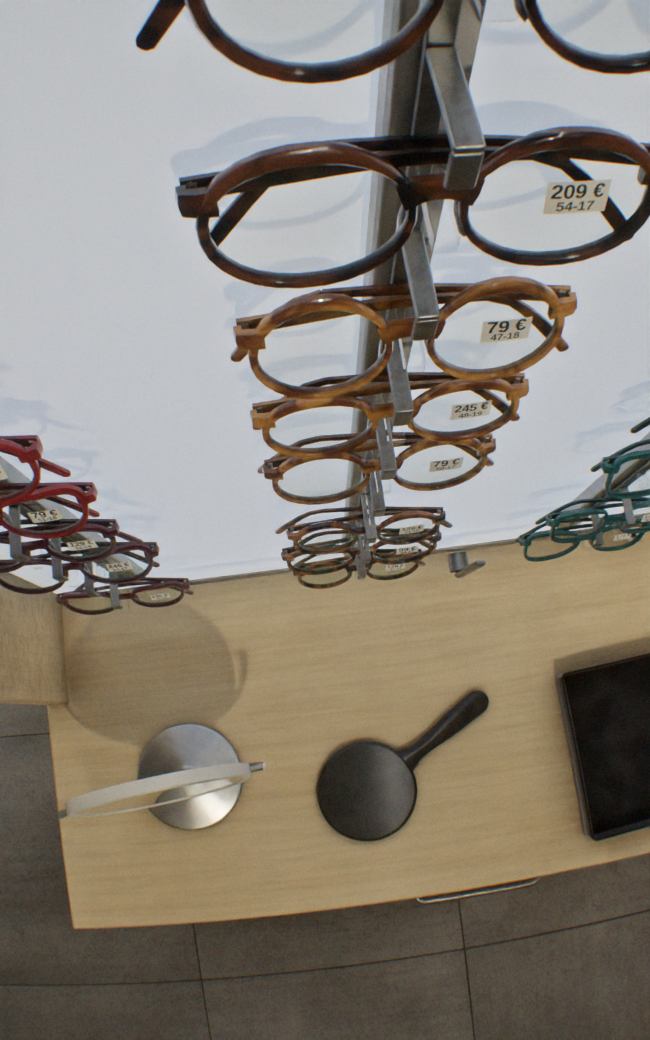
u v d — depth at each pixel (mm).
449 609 930
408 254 246
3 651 731
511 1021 1566
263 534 749
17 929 1626
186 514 643
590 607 927
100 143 216
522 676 911
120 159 225
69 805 668
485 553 944
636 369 447
